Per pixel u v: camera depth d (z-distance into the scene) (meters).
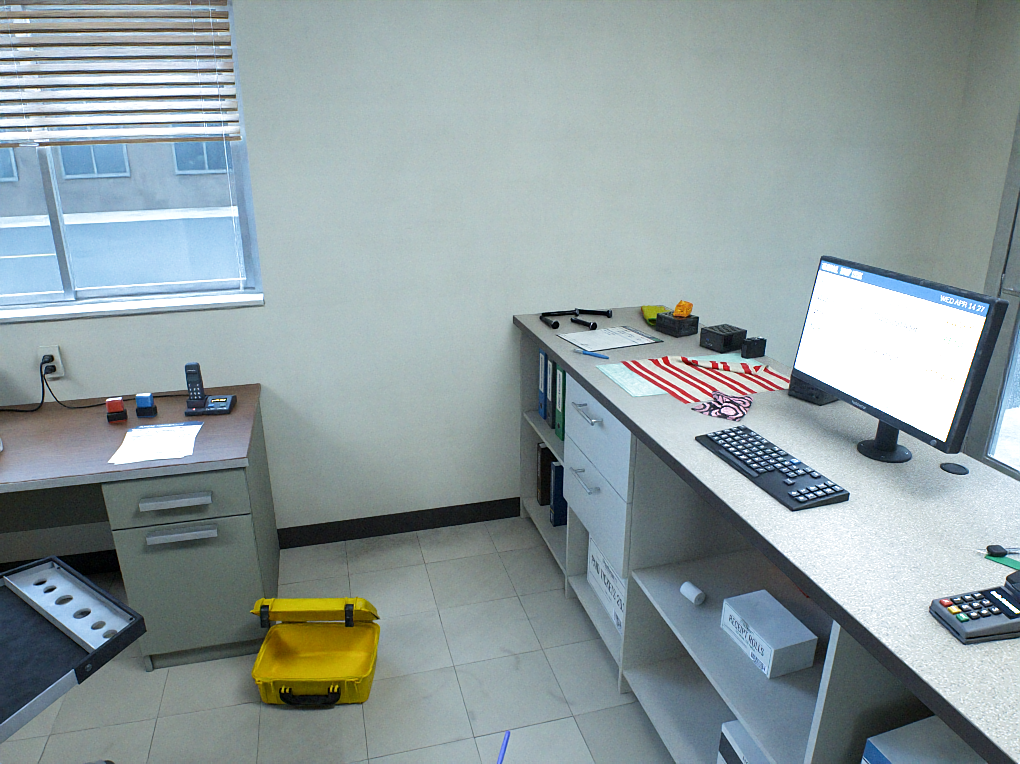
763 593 1.767
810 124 2.950
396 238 2.653
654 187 2.858
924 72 3.014
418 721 2.066
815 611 1.827
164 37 2.284
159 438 2.189
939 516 1.349
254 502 2.230
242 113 2.474
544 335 2.582
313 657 2.318
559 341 2.508
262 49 2.330
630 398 1.970
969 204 3.135
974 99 3.047
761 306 3.177
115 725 2.031
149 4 2.219
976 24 2.989
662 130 2.789
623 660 2.125
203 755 1.938
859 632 1.058
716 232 2.998
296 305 2.635
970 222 3.140
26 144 2.227
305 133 2.451
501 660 2.313
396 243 2.659
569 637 2.419
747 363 2.251
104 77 2.281
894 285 1.476
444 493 3.058
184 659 2.274
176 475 2.042
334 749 1.966
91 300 2.538
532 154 2.685
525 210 2.749
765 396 1.980
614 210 2.845
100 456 2.070
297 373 2.719
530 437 3.057
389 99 2.488
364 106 2.474
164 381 2.596
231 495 2.107
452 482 3.051
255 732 2.020
